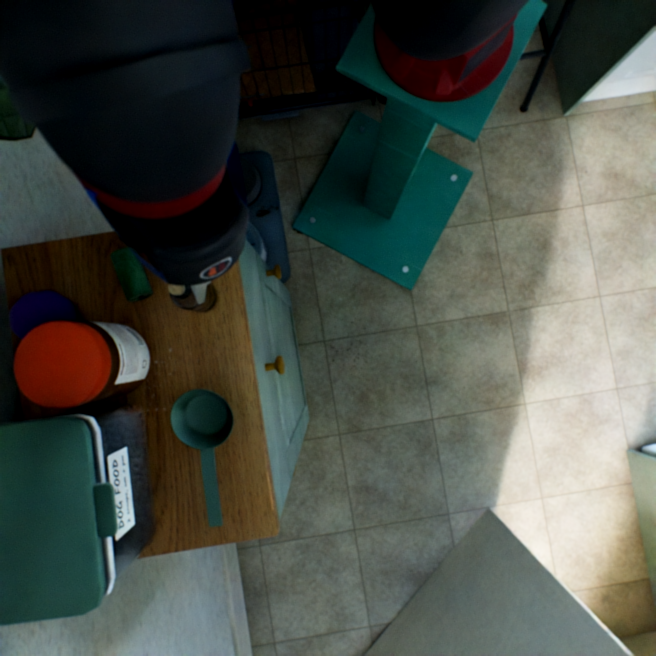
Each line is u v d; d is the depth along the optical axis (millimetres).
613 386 1373
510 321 1381
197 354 533
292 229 1389
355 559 1344
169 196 208
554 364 1375
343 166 1386
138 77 141
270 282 861
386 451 1360
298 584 1340
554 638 835
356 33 643
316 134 1404
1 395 529
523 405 1369
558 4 1345
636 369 1376
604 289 1387
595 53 1219
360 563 1344
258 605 1336
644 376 1375
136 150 171
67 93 142
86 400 422
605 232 1395
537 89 1415
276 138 1402
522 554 1070
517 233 1393
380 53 632
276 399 688
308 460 1357
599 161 1406
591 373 1375
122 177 186
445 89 626
